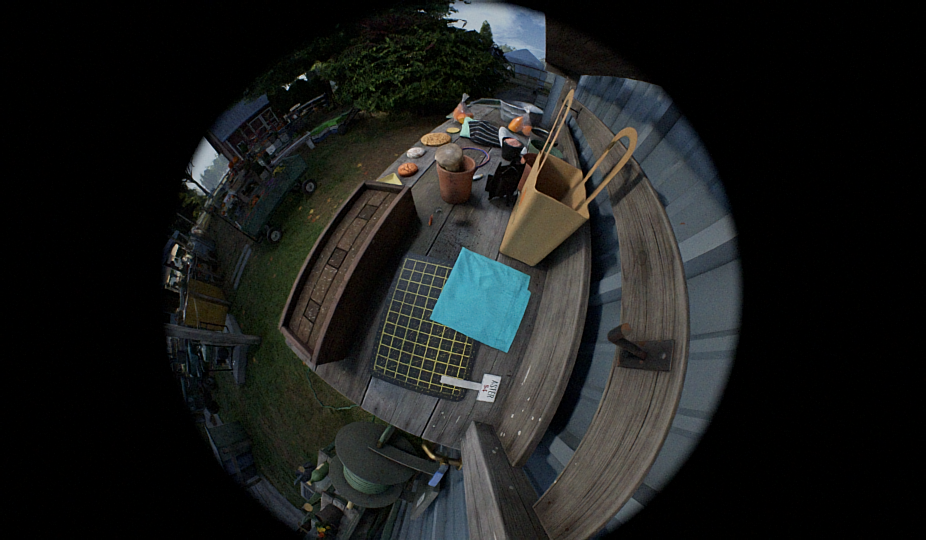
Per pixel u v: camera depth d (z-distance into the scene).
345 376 0.297
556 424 0.204
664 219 0.065
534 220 0.236
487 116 0.625
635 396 0.061
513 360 0.314
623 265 0.128
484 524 0.051
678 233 0.078
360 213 0.312
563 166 0.224
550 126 0.617
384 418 0.275
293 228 1.476
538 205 0.203
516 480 0.111
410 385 0.296
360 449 0.403
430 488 0.330
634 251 0.112
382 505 0.254
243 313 1.151
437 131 0.546
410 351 0.315
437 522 0.180
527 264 0.370
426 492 0.327
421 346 0.318
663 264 0.069
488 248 0.378
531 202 0.204
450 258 0.370
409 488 0.670
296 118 2.479
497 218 0.402
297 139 1.669
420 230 0.390
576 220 0.188
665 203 0.095
